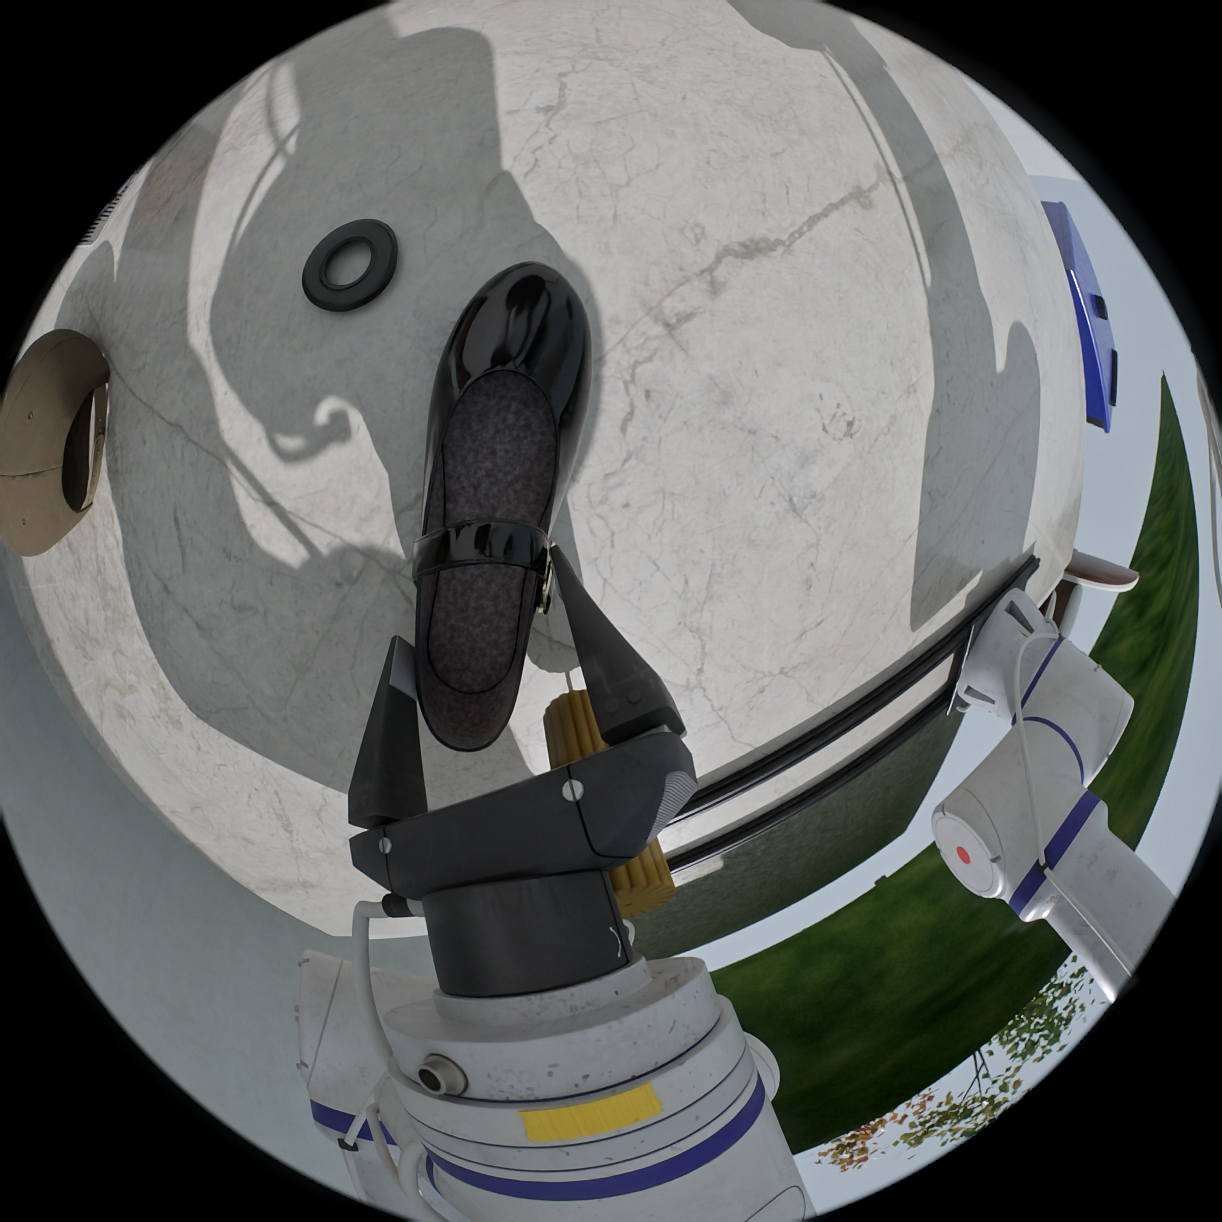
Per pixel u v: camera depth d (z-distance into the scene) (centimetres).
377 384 17.7
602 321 18.9
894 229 16.5
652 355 20.3
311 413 17.2
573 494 23.4
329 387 16.8
